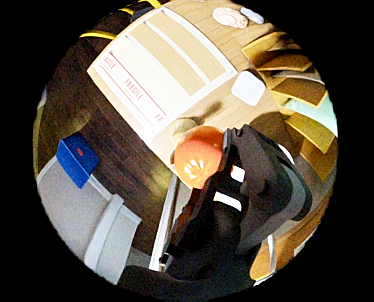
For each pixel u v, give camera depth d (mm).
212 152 118
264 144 53
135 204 1823
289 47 156
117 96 346
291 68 142
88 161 1348
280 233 255
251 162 51
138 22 246
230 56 288
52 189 985
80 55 990
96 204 1511
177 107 351
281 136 362
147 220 1963
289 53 205
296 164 379
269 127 355
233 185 77
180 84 325
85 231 1109
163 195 1692
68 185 1270
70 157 1444
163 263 100
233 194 80
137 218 1929
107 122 1348
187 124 356
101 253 1065
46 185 902
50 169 1082
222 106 346
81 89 1193
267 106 332
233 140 106
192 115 363
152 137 396
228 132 122
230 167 82
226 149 92
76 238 908
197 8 222
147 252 2606
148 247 2447
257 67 284
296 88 210
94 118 1337
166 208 722
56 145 1561
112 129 1378
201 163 121
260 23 208
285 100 309
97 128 1385
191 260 53
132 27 254
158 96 341
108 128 1376
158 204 1772
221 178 78
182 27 256
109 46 284
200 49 283
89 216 1306
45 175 950
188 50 286
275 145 70
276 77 286
